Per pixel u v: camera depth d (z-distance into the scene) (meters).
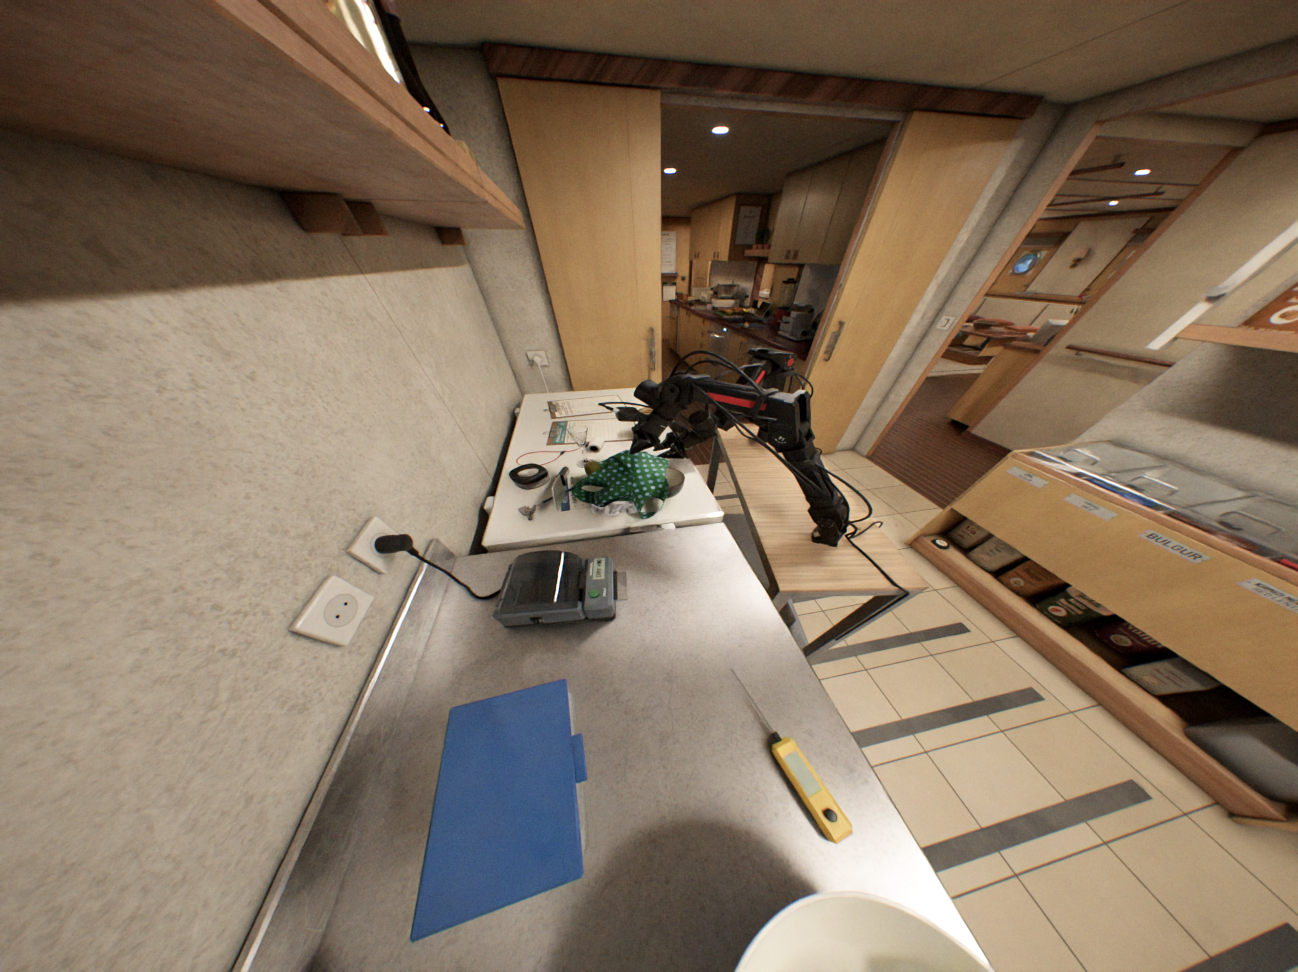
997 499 1.313
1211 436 1.090
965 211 1.428
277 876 0.292
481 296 1.352
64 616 0.213
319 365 0.458
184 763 0.253
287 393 0.401
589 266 1.329
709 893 0.333
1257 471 1.024
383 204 0.550
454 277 1.075
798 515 0.849
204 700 0.272
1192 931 0.761
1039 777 0.986
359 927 0.316
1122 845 0.872
